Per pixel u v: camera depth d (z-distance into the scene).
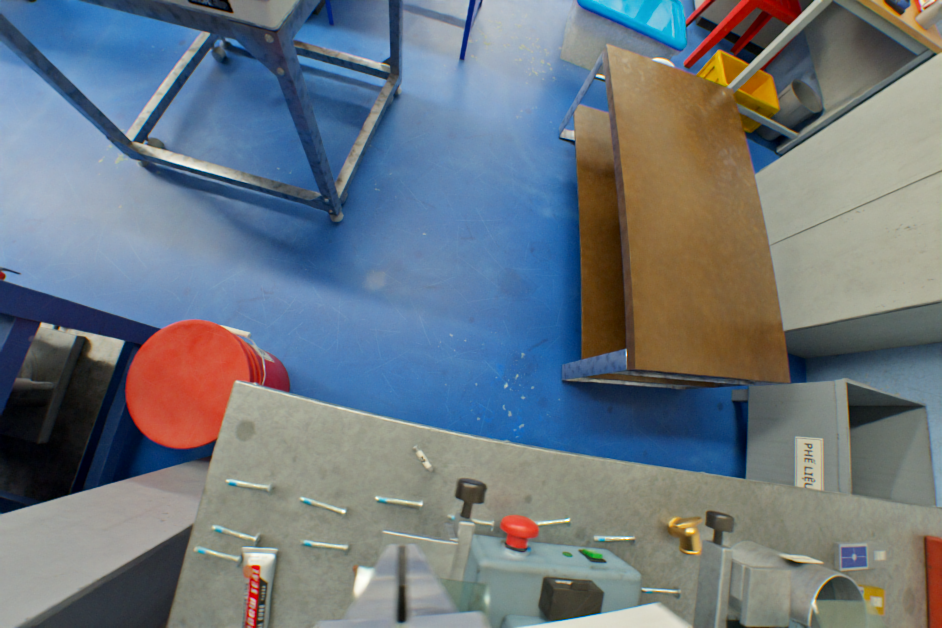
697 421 1.314
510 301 1.280
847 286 1.054
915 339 1.044
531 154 1.453
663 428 1.280
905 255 0.899
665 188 0.974
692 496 0.400
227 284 1.114
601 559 0.324
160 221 1.115
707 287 0.920
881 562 0.421
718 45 1.972
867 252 1.007
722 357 0.878
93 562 0.314
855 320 1.031
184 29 1.307
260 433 0.334
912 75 0.932
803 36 1.769
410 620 0.071
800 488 0.433
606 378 1.106
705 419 1.323
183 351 0.726
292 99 0.681
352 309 1.173
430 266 1.256
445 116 1.421
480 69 1.523
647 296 0.873
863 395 1.047
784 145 1.751
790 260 1.291
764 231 1.023
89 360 0.812
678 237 0.940
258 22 0.513
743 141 1.110
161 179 1.148
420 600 0.085
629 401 1.278
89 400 0.791
